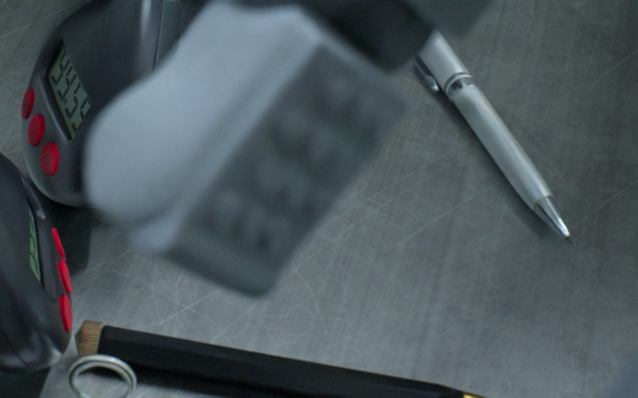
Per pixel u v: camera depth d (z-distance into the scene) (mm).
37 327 502
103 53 569
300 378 531
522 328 568
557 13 719
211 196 140
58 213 596
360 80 144
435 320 568
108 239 587
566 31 709
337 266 585
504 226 608
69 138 576
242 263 147
